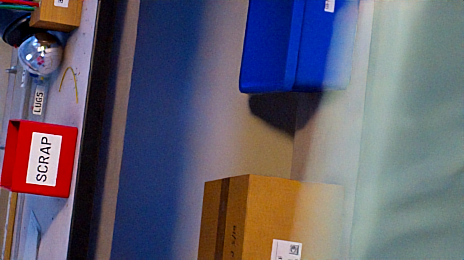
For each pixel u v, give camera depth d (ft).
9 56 8.460
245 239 7.598
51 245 6.376
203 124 8.927
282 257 7.672
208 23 8.980
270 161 9.095
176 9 8.899
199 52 8.944
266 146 9.090
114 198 6.325
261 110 9.090
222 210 8.020
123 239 8.677
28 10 6.566
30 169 6.056
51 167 6.091
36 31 6.660
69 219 6.061
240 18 9.069
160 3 8.860
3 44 8.449
